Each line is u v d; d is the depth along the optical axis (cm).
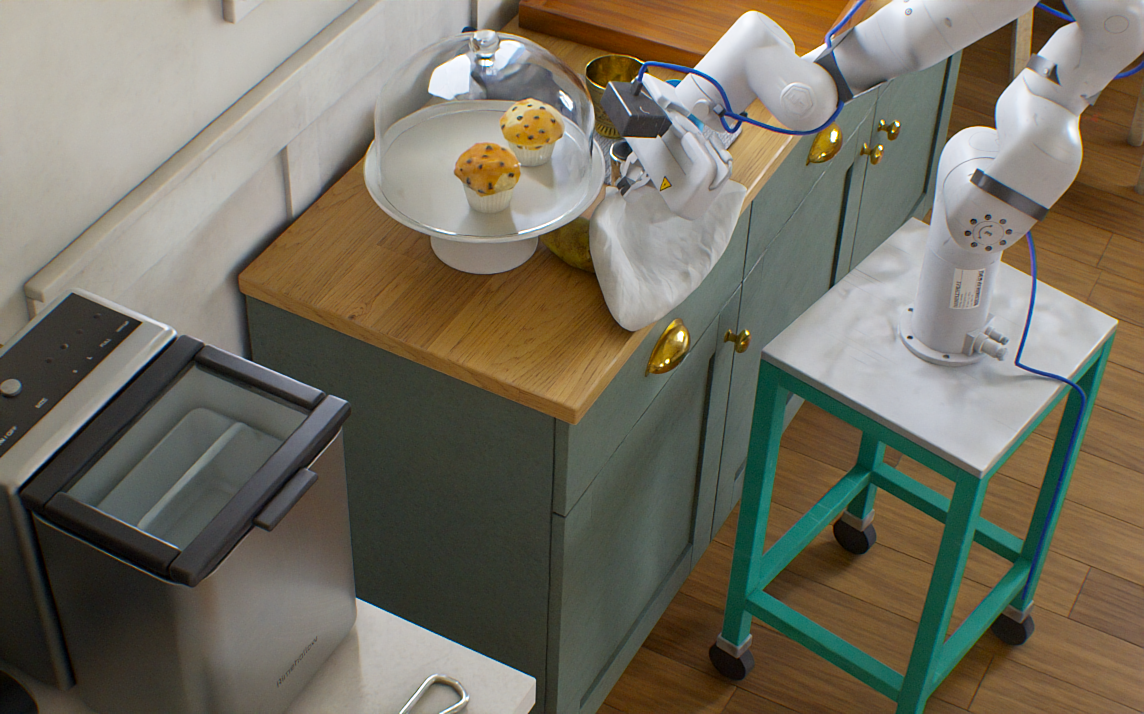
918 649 252.0
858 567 303.5
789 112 207.4
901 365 238.8
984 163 218.6
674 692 284.3
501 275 223.2
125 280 202.1
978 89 404.1
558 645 239.3
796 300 288.5
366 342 219.8
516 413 214.5
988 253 219.4
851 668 264.3
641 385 230.3
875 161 287.4
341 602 169.6
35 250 187.1
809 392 238.9
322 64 223.1
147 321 162.9
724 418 271.7
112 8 183.8
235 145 212.3
